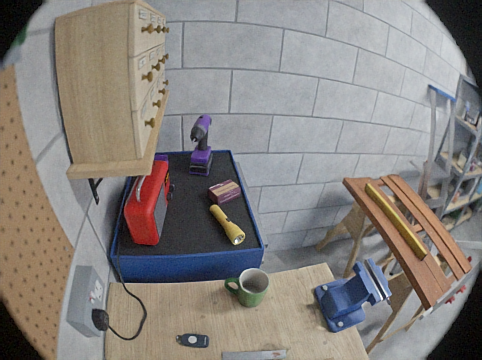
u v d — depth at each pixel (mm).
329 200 1622
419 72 1099
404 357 950
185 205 823
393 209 1179
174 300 585
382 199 1171
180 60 925
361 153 1420
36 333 176
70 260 356
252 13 843
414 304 1325
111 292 567
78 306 335
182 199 847
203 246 684
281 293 628
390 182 1421
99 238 588
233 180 965
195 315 554
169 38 854
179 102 1042
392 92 1175
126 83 370
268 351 473
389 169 1572
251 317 561
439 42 947
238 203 853
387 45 980
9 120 188
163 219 705
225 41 908
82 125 393
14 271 178
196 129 826
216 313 565
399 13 843
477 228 2023
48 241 288
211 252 668
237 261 692
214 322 542
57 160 376
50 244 293
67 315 310
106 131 415
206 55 934
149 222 588
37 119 289
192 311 563
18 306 162
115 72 353
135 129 428
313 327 531
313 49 980
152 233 613
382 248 1881
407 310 1295
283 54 982
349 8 845
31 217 247
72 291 358
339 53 1002
